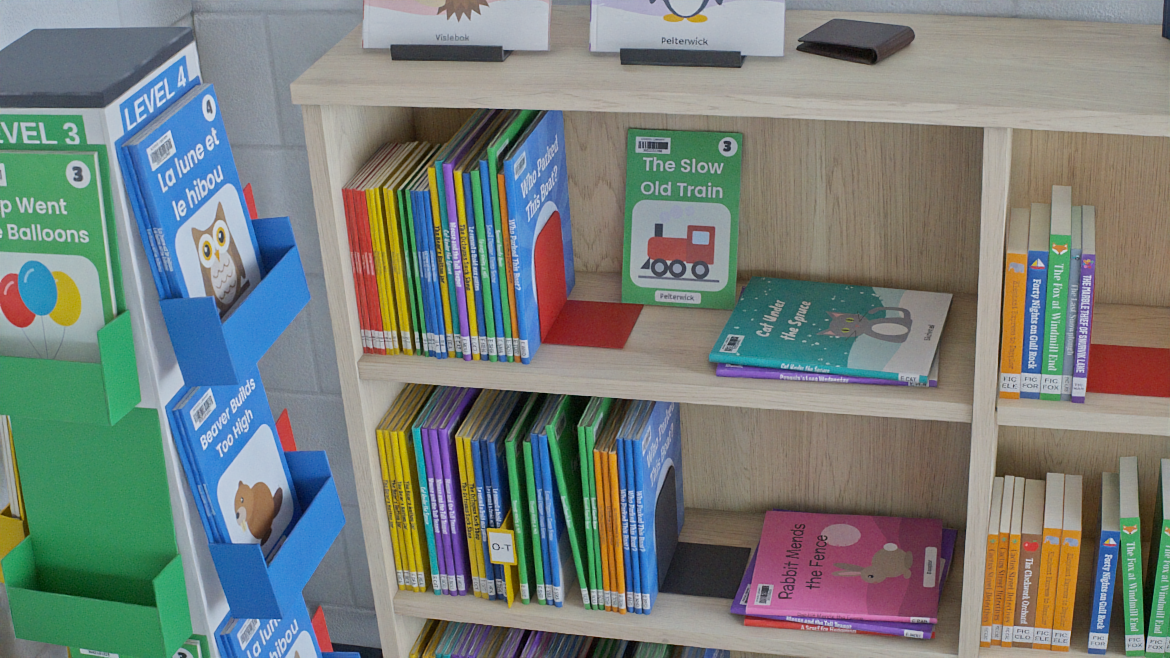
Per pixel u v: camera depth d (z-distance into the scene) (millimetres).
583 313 2280
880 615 2232
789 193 2269
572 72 1995
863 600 2263
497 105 1973
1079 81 1884
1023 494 2194
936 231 2242
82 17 2105
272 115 2435
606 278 2374
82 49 1551
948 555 2352
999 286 1939
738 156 2244
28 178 1480
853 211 2258
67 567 1678
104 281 1496
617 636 2314
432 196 2099
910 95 1869
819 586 2297
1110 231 2181
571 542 2290
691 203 2265
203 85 1595
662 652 2386
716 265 2265
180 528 1645
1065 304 1959
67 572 1680
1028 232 1989
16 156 1475
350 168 2146
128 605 1607
